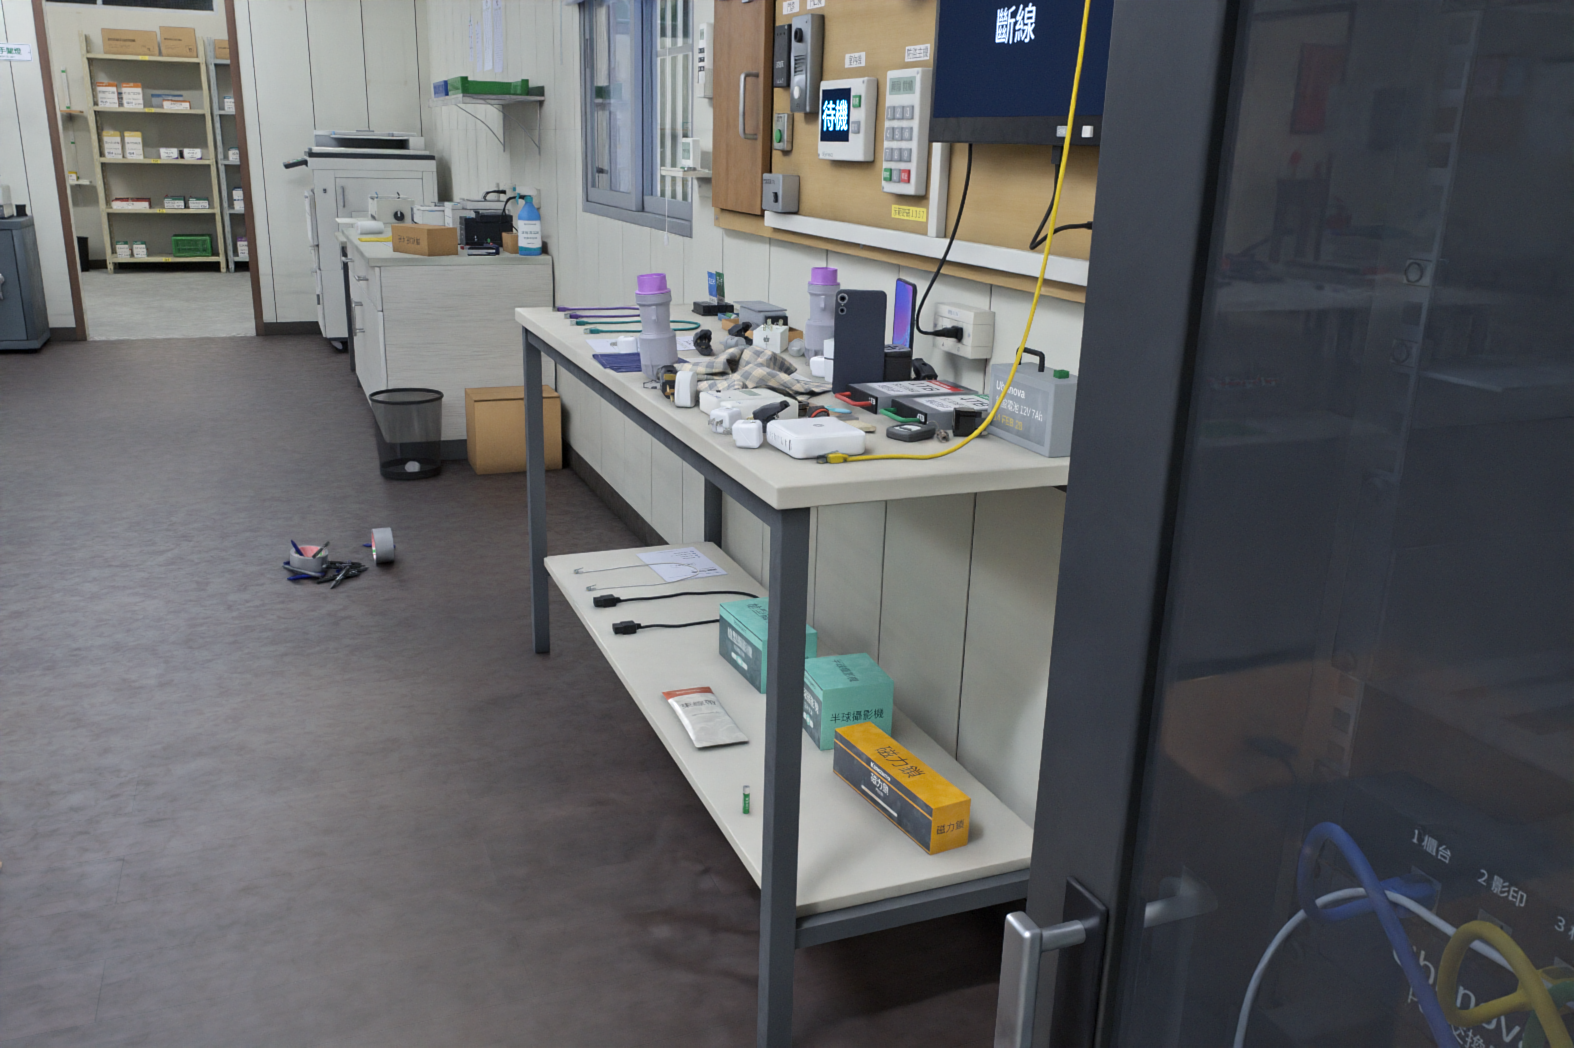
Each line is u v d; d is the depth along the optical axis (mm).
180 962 1860
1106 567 516
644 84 3583
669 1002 1802
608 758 2507
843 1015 1785
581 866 2133
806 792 1912
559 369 4786
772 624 1486
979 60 1692
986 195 1817
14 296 6620
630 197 3712
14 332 6666
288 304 7543
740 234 2850
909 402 1750
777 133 2465
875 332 1880
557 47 4366
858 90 2117
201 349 7007
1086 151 1590
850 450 1542
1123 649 510
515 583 3474
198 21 10557
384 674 2868
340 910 1995
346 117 7374
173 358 6711
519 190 4628
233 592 3349
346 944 1912
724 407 1657
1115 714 519
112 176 10641
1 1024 1722
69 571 3474
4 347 6665
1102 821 534
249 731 2579
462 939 1931
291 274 7503
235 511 4059
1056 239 1666
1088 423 519
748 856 1737
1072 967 557
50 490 4236
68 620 3130
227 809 2281
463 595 3373
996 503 1920
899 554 2241
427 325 4596
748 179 2632
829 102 2226
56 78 10299
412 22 7363
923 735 2108
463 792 2363
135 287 9618
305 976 1837
